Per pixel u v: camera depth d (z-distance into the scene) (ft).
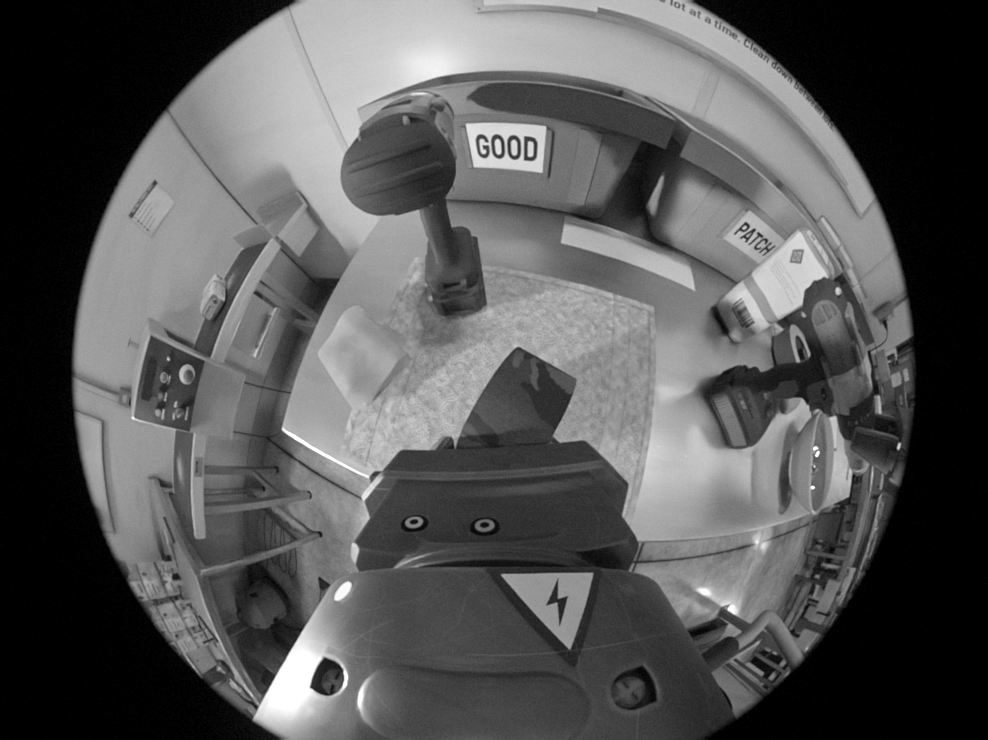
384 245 1.092
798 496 0.434
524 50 0.517
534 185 0.955
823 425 0.459
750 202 0.448
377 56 0.481
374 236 1.125
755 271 0.551
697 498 0.666
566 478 0.262
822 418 0.461
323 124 1.029
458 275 0.710
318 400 0.870
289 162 1.373
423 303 0.943
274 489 2.796
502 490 0.251
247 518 2.745
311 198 2.040
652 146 0.799
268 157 1.176
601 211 1.009
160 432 1.050
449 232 0.575
